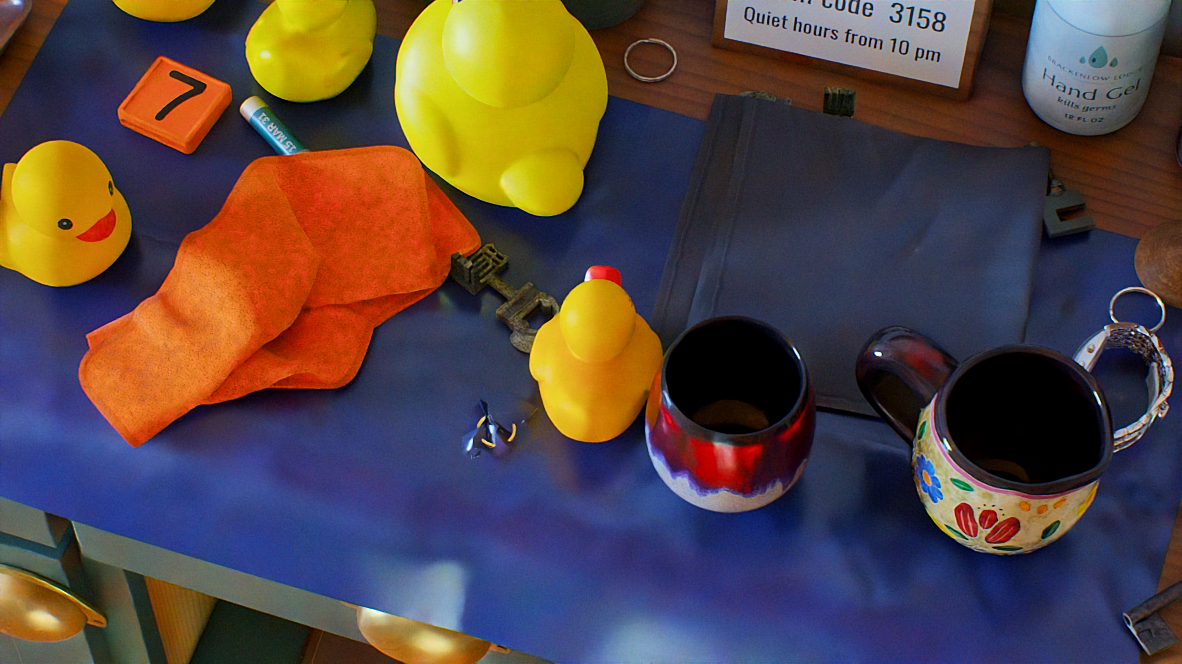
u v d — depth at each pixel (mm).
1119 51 1586
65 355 1582
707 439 1453
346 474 1541
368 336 1581
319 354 1561
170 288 1582
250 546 1557
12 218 1586
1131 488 1533
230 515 1555
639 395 1533
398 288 1585
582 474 1540
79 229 1552
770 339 1492
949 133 1659
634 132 1660
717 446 1454
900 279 1600
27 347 1584
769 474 1474
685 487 1491
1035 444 1526
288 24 1647
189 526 1564
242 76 1684
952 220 1621
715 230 1620
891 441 1549
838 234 1616
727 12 1671
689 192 1636
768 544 1516
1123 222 1626
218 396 1557
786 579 1505
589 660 1530
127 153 1656
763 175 1637
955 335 1581
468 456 1547
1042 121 1663
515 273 1610
